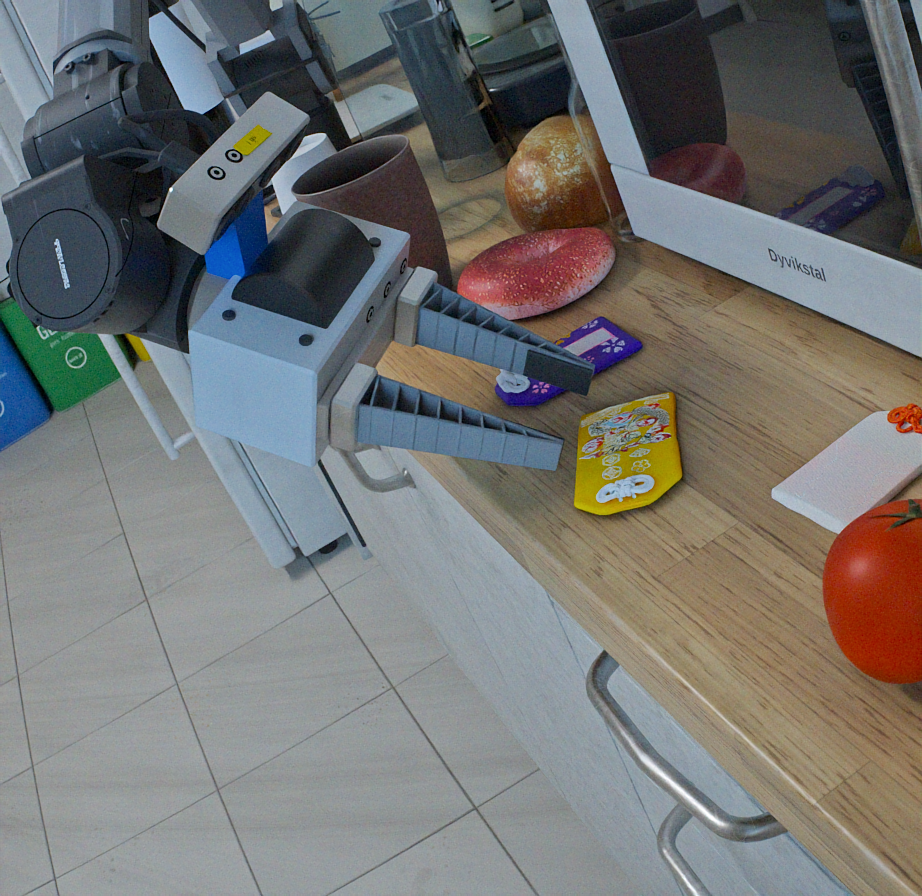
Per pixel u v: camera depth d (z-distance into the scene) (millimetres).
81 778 1959
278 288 514
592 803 1138
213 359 517
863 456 462
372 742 1784
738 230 573
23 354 3367
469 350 573
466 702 1784
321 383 512
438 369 678
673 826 655
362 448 1119
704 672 406
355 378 523
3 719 2203
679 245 644
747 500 476
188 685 2082
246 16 879
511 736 1687
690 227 620
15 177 1813
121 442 3105
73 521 2822
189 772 1877
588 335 630
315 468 2063
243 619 2196
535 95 964
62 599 2519
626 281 681
